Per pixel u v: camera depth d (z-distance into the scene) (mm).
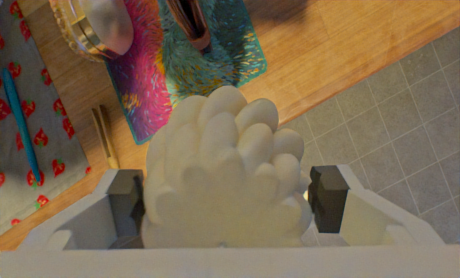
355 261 60
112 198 98
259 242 98
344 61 319
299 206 96
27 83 356
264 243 98
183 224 97
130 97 343
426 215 1172
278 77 327
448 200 1162
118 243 1312
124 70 342
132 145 347
